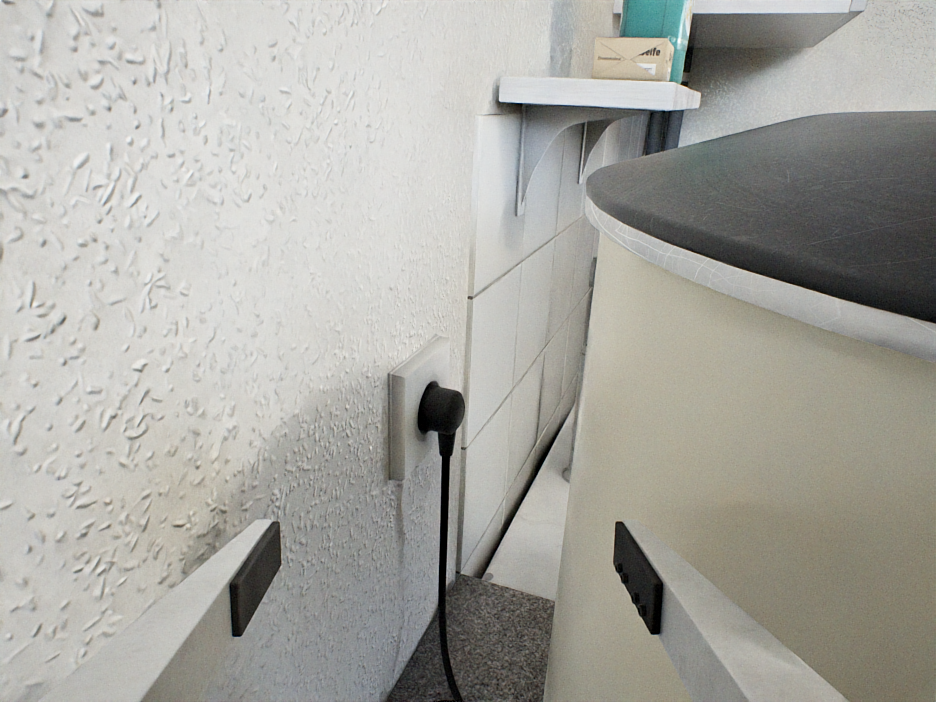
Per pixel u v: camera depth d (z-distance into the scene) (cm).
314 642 39.8
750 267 12.9
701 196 16.1
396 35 36.3
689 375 15.9
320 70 30.2
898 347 10.8
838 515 12.9
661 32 58.2
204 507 27.9
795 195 14.5
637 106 49.8
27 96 18.0
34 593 20.9
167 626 11.2
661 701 18.5
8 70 17.4
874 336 11.1
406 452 45.4
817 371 12.7
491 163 54.9
